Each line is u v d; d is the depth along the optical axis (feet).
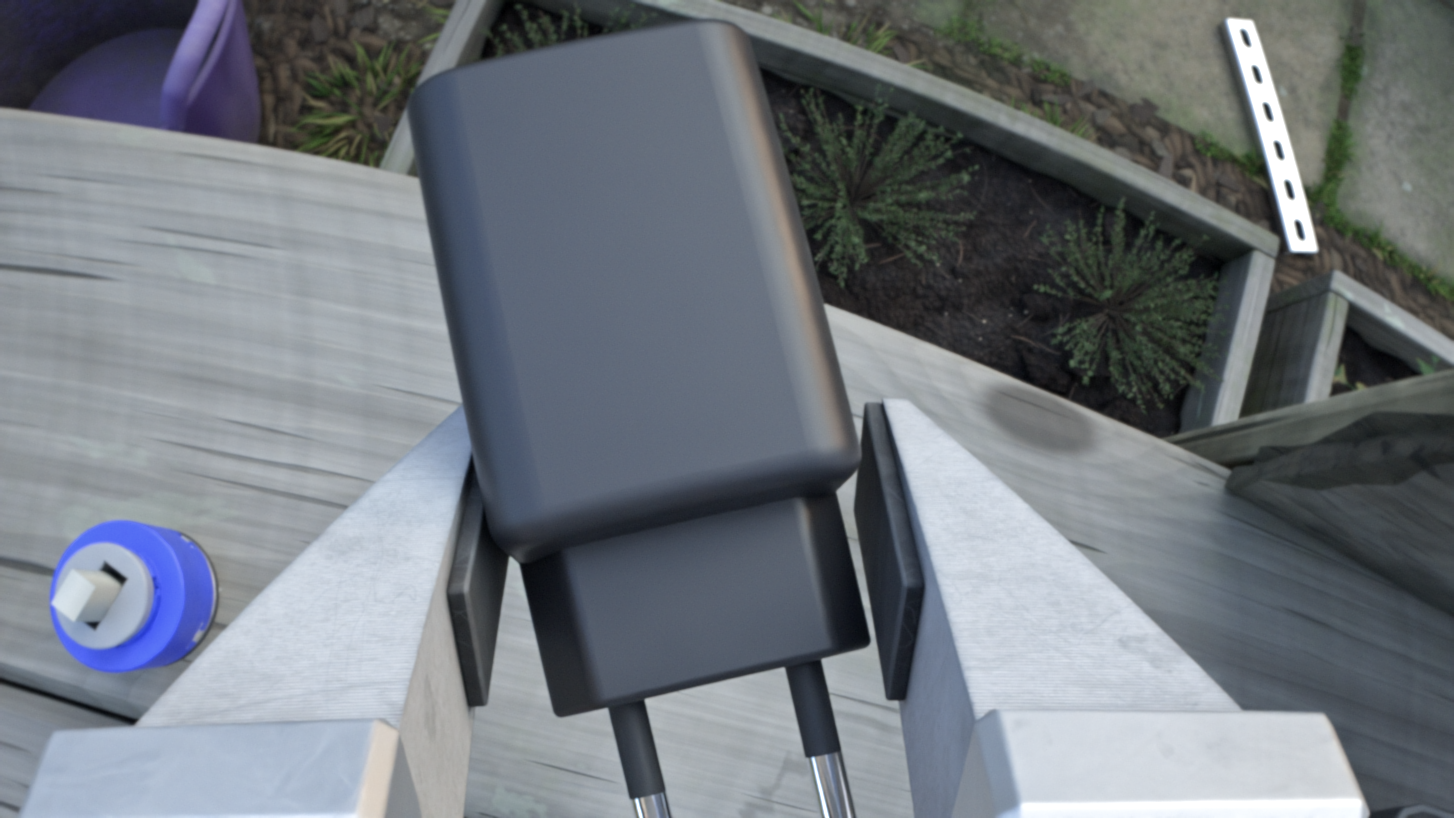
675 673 0.393
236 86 2.791
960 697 0.316
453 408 1.073
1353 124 3.802
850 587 0.411
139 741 0.271
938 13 3.542
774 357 0.351
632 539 0.387
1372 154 3.833
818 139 2.918
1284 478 1.060
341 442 1.065
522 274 0.342
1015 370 3.135
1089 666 0.316
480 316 0.343
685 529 0.388
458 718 0.374
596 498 0.352
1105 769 0.273
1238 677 1.223
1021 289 3.091
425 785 0.325
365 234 1.027
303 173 1.007
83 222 0.979
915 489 0.376
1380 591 1.232
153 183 0.984
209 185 0.994
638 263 0.344
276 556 1.073
